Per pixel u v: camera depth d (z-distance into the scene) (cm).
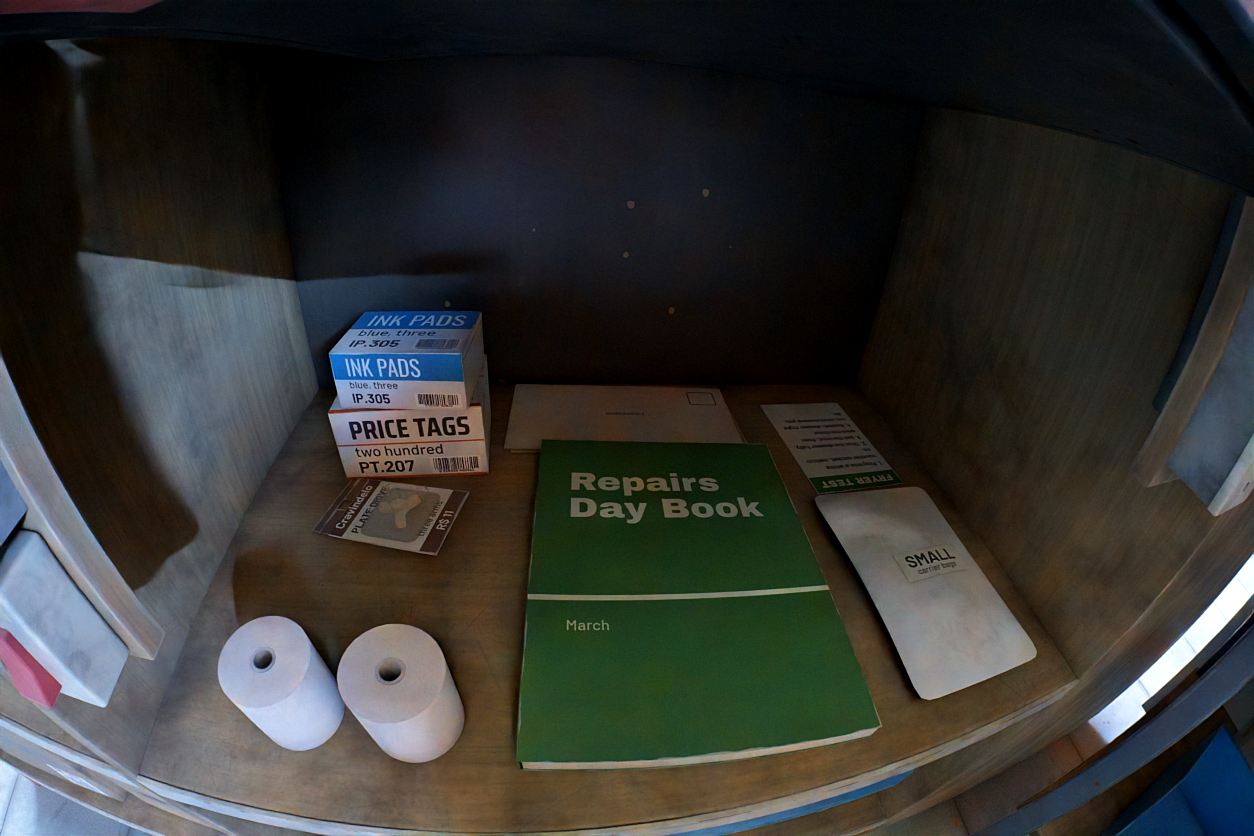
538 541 35.5
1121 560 25.2
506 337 52.7
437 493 39.5
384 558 34.3
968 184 39.6
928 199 45.7
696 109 42.2
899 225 51.1
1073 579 29.4
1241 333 12.7
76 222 15.5
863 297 55.9
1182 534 20.3
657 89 40.7
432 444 40.4
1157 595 21.6
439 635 29.8
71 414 16.6
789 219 49.5
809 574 34.7
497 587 33.7
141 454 22.8
